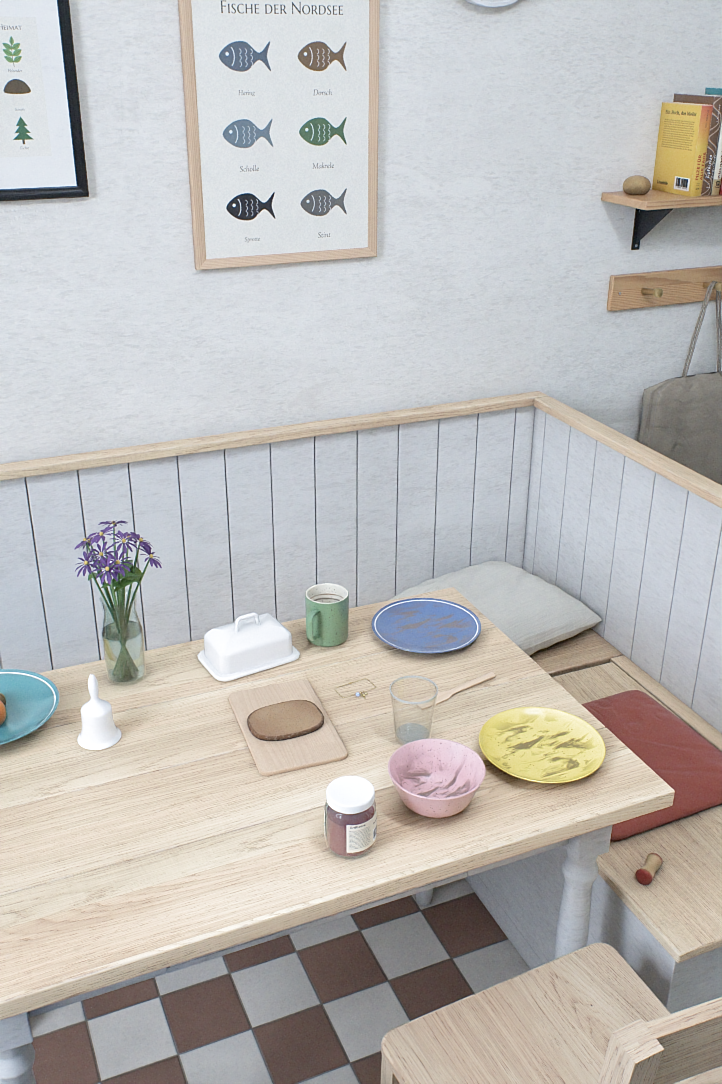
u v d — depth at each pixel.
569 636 2.536
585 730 1.712
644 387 2.876
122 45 2.024
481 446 2.678
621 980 1.648
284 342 2.402
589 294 2.683
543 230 2.556
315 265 2.358
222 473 2.418
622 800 1.579
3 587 2.315
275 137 2.195
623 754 1.680
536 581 2.611
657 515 2.312
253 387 2.415
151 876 1.431
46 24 1.946
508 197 2.483
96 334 2.224
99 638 2.460
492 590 2.566
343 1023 2.111
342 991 2.182
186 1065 2.023
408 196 2.381
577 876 1.701
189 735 1.721
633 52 2.463
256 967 2.238
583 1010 1.597
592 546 2.566
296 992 2.180
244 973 2.223
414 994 2.176
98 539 1.744
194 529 2.446
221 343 2.343
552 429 2.643
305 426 2.444
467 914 2.376
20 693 1.795
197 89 2.096
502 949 2.285
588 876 1.701
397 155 2.332
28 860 1.458
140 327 2.256
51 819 1.534
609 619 2.552
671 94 2.548
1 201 2.049
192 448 2.333
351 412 2.544
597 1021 1.579
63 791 1.591
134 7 2.007
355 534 2.631
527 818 1.541
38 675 1.809
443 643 1.969
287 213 2.270
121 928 1.347
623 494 2.414
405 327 2.510
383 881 1.425
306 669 1.904
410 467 2.617
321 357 2.454
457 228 2.462
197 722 1.754
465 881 2.469
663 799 1.597
